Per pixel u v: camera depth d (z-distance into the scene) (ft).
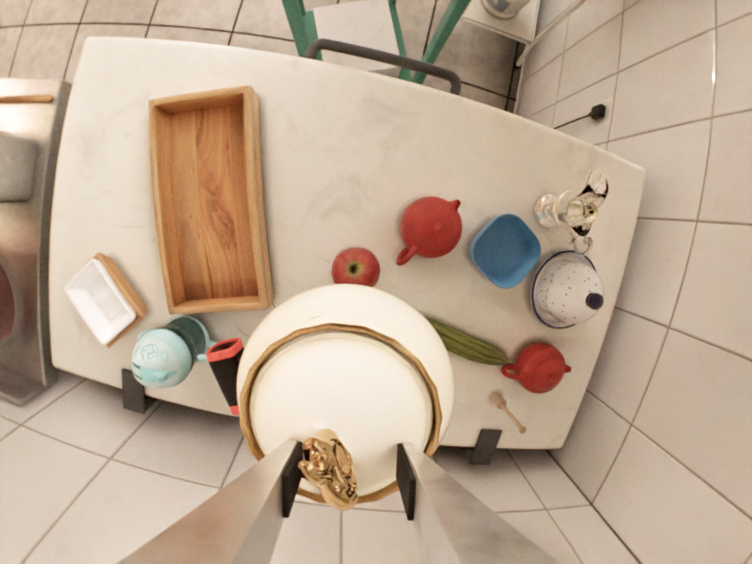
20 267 1.480
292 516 1.464
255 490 0.244
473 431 1.930
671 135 1.802
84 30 3.394
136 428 1.704
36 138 1.374
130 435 1.632
